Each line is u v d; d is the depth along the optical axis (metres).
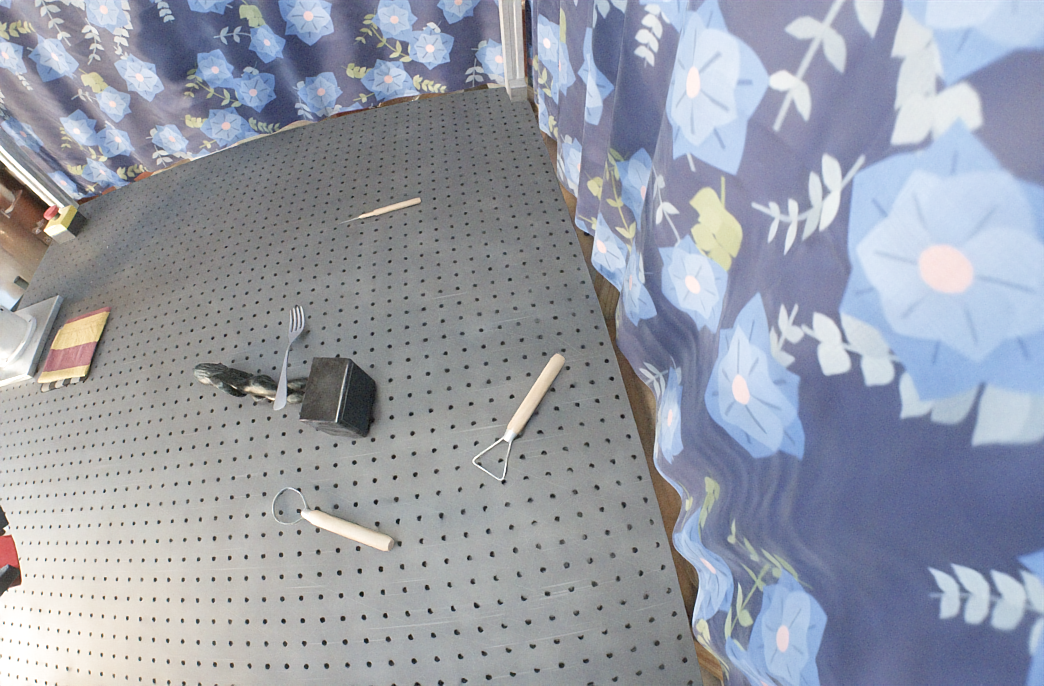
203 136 0.748
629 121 0.358
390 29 0.689
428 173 0.690
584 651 0.360
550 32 0.555
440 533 0.419
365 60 0.727
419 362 0.516
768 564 0.244
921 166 0.100
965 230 0.092
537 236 0.609
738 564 0.288
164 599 0.372
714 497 0.334
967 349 0.106
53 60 0.493
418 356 0.520
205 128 0.733
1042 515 0.072
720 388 0.276
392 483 0.445
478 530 0.420
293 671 0.346
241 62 0.646
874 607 0.151
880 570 0.147
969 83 0.076
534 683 0.347
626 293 0.458
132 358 0.533
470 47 0.752
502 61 0.783
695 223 0.283
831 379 0.173
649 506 0.427
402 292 0.568
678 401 0.384
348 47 0.690
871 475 0.144
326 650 0.359
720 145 0.226
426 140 0.740
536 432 0.470
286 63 0.676
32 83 0.492
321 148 0.753
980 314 0.098
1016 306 0.086
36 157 0.636
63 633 0.336
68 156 0.659
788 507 0.204
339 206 0.661
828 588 0.188
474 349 0.522
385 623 0.375
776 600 0.239
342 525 0.403
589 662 0.355
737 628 0.276
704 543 0.324
